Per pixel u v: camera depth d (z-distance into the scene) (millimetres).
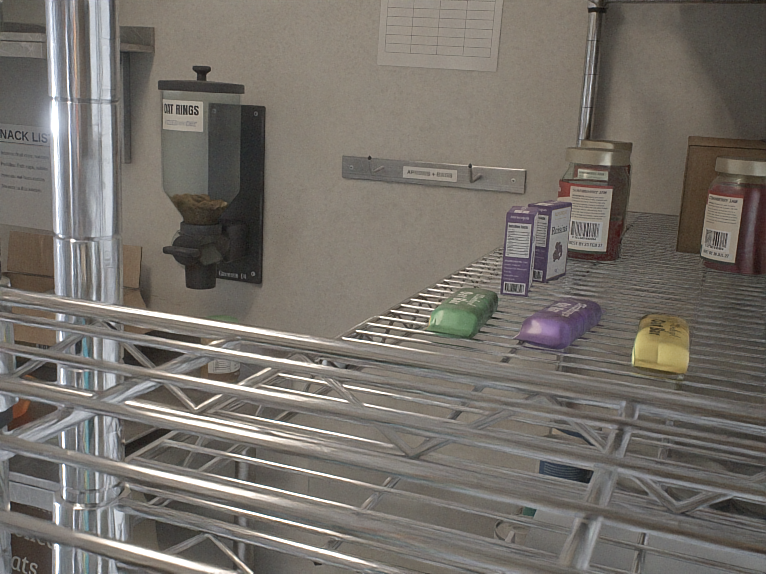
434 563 327
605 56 1419
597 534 152
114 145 333
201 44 1686
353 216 1632
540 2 1442
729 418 204
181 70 1712
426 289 775
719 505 1119
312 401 194
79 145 326
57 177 330
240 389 200
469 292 675
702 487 166
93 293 338
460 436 181
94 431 350
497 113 1499
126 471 156
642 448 1279
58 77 322
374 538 141
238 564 344
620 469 171
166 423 180
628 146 1151
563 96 1454
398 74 1552
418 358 232
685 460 1255
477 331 619
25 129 1875
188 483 152
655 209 1432
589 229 923
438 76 1526
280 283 1714
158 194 1783
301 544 332
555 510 153
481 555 134
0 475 301
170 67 1720
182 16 1691
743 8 1336
